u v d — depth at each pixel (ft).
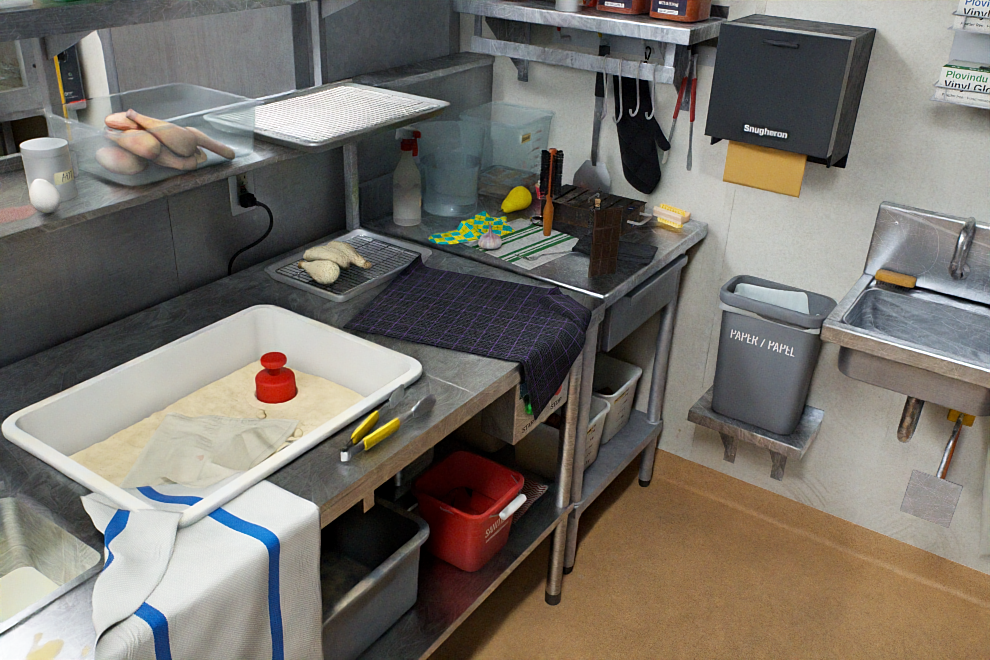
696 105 8.061
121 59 8.658
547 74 8.796
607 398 8.488
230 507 4.477
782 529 9.081
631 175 8.469
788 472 8.898
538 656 7.515
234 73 7.841
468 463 7.143
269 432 5.586
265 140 5.950
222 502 4.468
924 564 8.425
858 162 7.456
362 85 7.180
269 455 5.480
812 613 8.067
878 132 7.284
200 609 3.959
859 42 6.688
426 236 7.774
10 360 5.670
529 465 8.368
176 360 5.834
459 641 7.627
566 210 8.123
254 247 7.116
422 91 8.290
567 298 6.686
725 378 8.292
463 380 5.654
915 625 7.984
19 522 4.530
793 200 7.879
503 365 5.840
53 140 4.806
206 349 6.021
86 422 5.390
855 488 8.551
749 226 8.195
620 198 8.282
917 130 7.117
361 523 6.627
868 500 8.521
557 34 8.564
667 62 7.369
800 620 7.986
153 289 6.424
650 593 8.214
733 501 9.379
